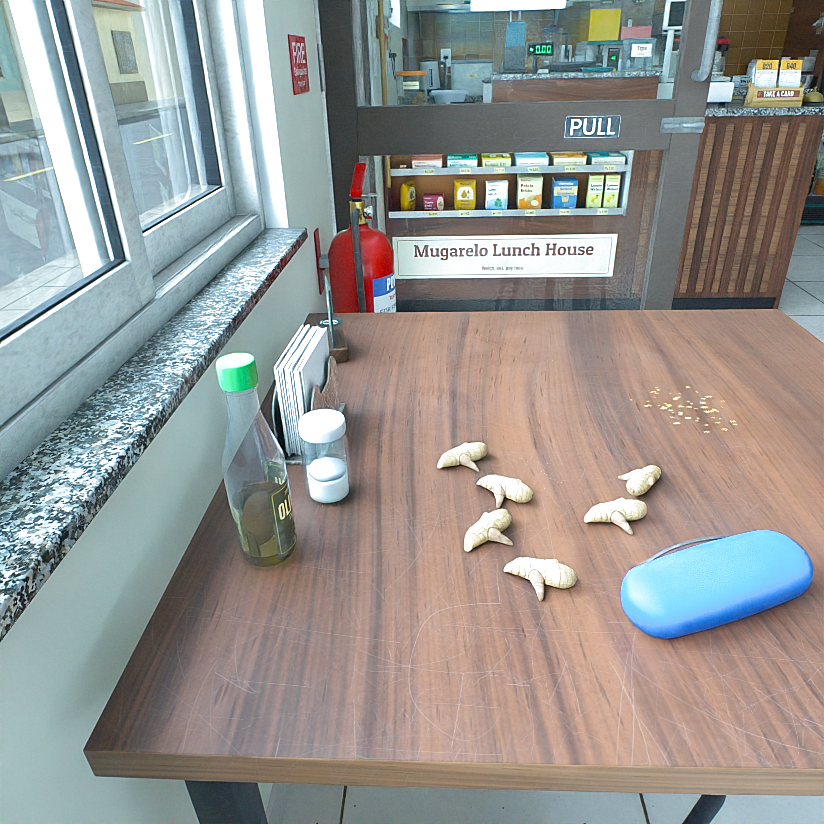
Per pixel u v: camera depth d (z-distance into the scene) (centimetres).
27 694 43.4
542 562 52.4
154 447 62.8
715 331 98.6
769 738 40.3
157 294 74.6
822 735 40.3
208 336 70.6
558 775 39.8
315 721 42.3
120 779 55.8
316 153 140.5
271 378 104.8
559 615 49.7
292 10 118.2
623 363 89.4
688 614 45.9
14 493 45.5
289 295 116.7
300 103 125.0
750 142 269.6
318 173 142.8
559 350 93.9
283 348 112.4
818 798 108.6
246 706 43.4
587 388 83.1
